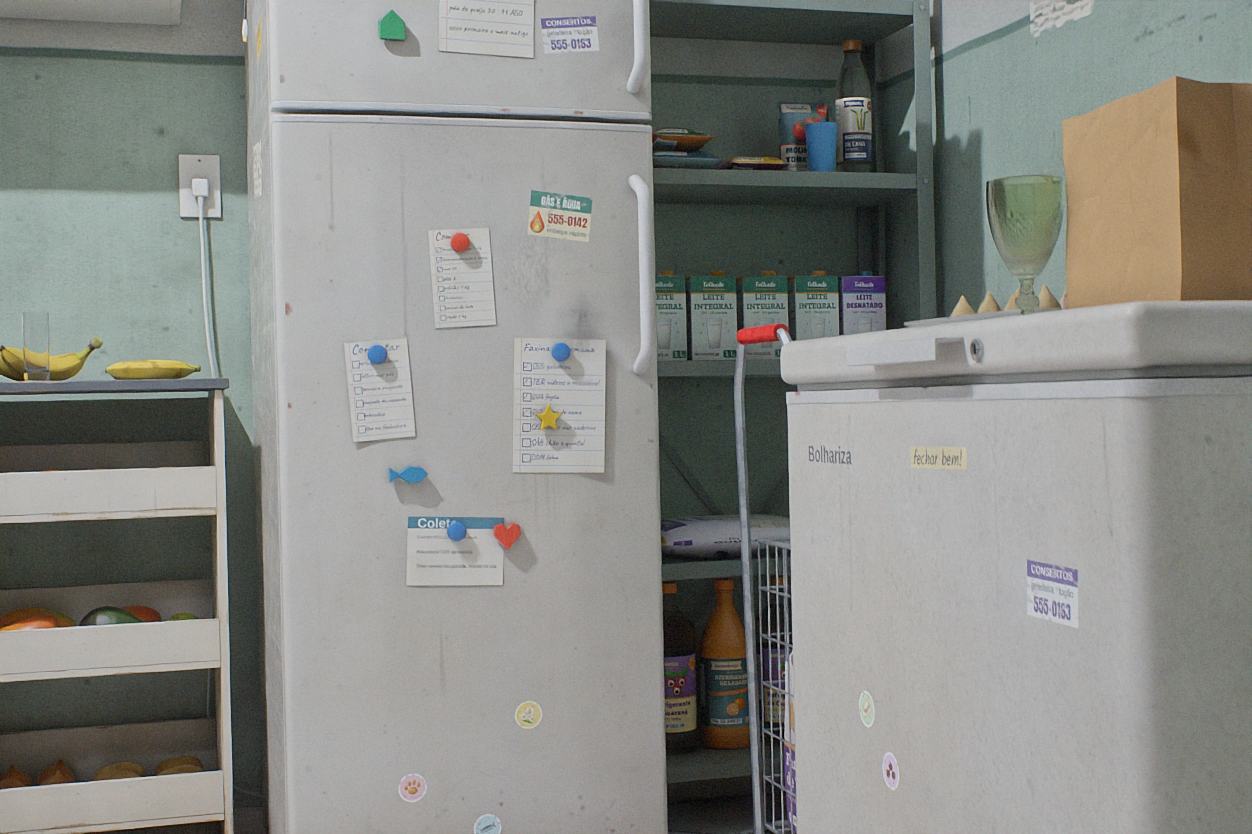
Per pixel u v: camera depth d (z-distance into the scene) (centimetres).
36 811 261.6
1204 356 140.3
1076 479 147.7
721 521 305.1
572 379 249.3
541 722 248.0
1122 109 161.2
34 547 291.6
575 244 249.7
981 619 165.4
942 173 315.7
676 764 298.9
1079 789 148.5
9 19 290.4
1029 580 156.0
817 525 205.6
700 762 300.1
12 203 290.5
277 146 237.7
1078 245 171.5
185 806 268.4
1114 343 140.7
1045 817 154.3
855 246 338.8
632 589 253.1
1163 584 139.0
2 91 290.0
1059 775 151.7
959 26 307.7
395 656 241.4
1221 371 142.0
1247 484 141.4
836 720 201.3
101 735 291.9
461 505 244.3
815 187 306.0
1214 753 140.4
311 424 238.7
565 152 249.1
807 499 208.6
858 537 193.8
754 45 332.2
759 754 250.5
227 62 301.5
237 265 302.0
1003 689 161.4
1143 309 138.7
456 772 244.1
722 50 330.2
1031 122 283.6
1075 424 147.7
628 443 252.9
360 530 240.2
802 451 209.8
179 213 299.0
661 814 254.9
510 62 246.6
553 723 248.5
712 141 329.5
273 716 264.5
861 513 192.8
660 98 326.3
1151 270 156.2
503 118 250.3
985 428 163.6
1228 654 140.8
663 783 255.1
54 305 292.6
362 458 240.2
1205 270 151.8
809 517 208.1
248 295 302.6
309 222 238.6
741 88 331.4
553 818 248.5
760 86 332.6
